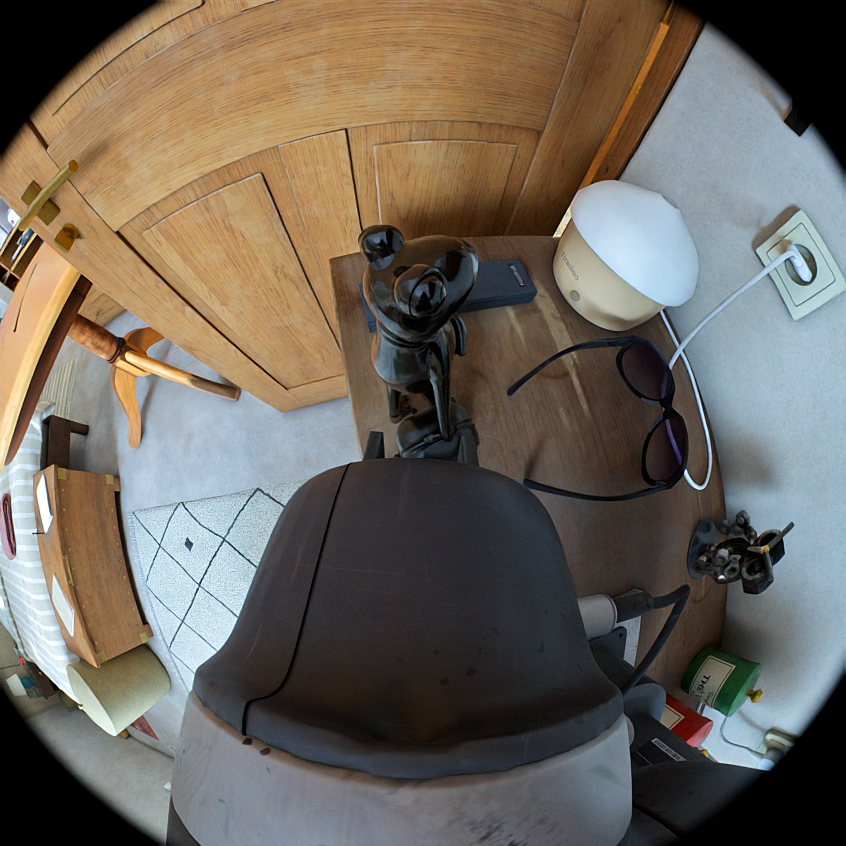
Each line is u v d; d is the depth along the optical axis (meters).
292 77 0.113
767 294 0.113
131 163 0.106
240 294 0.406
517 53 0.107
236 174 0.206
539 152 0.253
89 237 0.142
